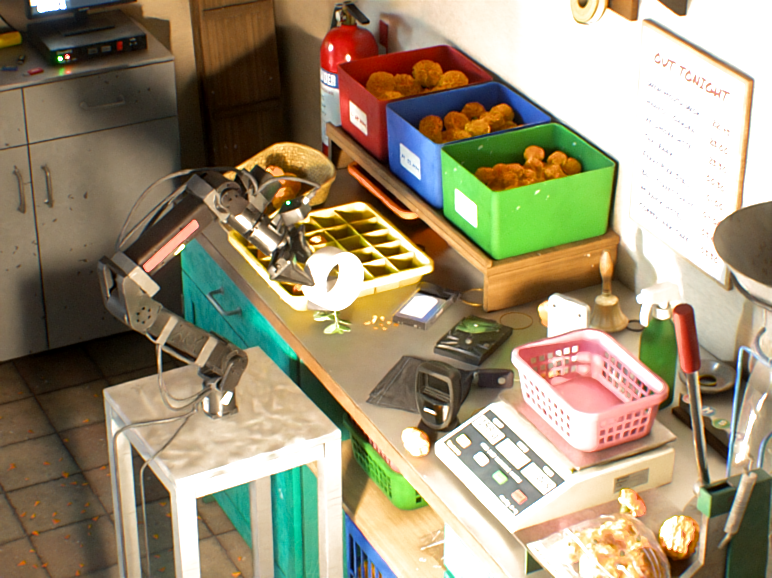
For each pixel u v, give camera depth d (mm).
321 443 3400
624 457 3112
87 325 5049
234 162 5220
